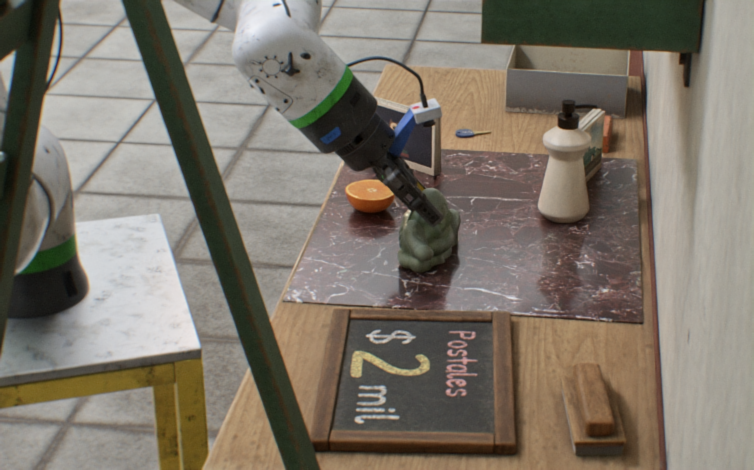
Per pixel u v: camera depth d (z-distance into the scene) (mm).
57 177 1901
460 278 1880
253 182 4319
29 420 3117
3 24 1076
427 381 1631
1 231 1225
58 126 4707
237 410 1585
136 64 5290
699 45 1369
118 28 5684
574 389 1599
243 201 4191
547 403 1610
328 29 5725
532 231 2016
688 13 1334
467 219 2048
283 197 4223
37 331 1936
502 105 2484
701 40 1348
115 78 5146
